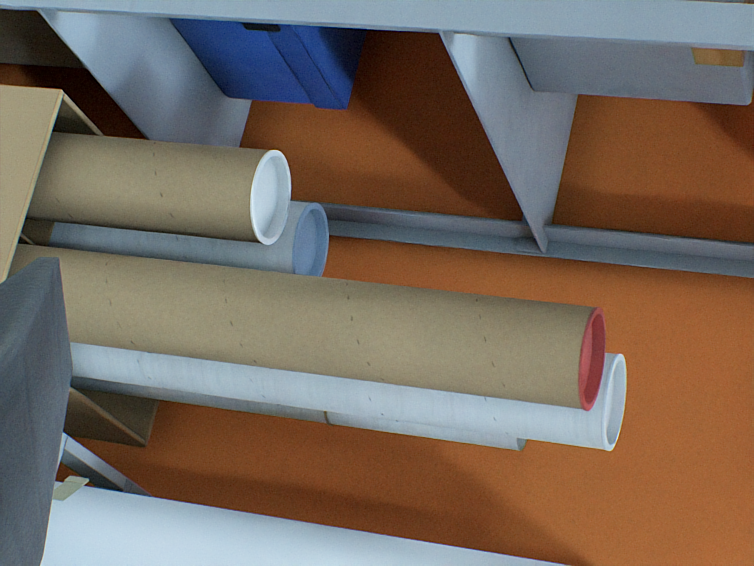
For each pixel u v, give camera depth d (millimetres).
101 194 1470
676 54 1440
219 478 1706
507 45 1481
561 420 1395
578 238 1663
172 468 1725
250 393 1502
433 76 1821
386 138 1807
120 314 1417
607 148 1729
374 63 1848
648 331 1640
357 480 1664
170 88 1668
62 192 1484
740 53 1413
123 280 1421
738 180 1675
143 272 1422
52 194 1488
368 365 1350
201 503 1701
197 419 1739
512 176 1539
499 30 1286
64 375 128
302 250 1559
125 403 1733
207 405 1645
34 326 117
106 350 1535
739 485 1557
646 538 1562
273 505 1678
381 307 1344
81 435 1729
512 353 1301
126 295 1415
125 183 1460
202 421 1737
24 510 116
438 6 1310
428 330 1325
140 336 1419
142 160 1461
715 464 1571
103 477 1513
